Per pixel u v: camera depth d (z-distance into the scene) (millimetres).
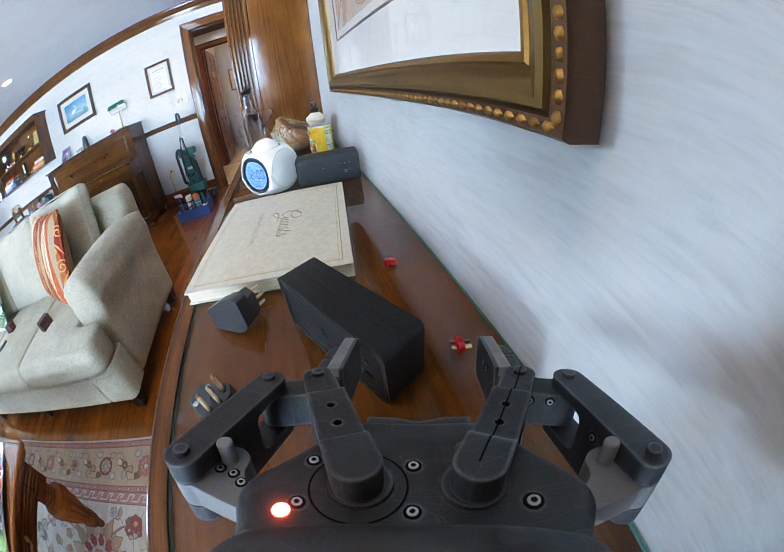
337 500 52
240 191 760
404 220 516
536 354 242
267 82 1086
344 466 54
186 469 56
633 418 62
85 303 787
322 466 63
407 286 376
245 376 284
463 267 348
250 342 322
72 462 697
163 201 3041
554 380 94
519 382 95
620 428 60
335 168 675
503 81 140
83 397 834
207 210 2685
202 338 331
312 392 88
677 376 104
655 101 85
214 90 3867
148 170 2692
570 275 183
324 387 100
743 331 63
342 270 389
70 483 608
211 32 3081
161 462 195
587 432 70
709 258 81
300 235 453
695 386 91
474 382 259
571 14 80
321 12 546
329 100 987
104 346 815
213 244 467
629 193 120
